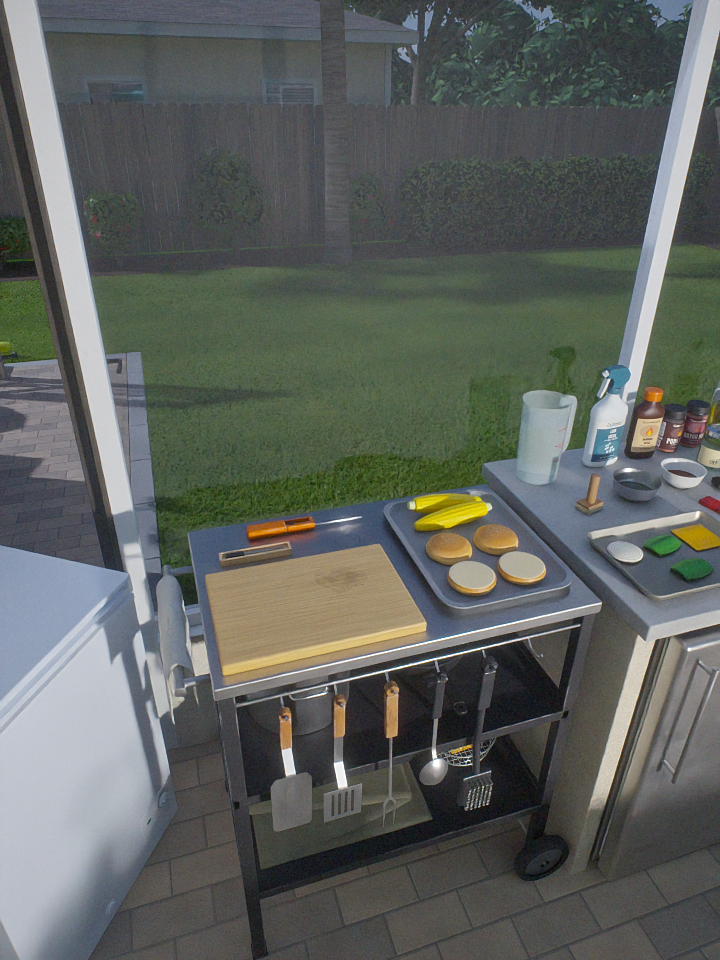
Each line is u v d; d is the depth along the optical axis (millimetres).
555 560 1399
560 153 10030
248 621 1221
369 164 9267
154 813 1749
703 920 1636
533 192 9229
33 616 1347
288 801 1254
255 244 9310
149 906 1658
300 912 1647
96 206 7527
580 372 5020
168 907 1656
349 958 1559
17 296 6918
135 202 7924
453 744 1393
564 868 1746
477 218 9094
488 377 4878
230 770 1220
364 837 1566
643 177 9538
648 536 1511
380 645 1202
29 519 3207
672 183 1684
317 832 1574
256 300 6877
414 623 1219
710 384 4810
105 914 1598
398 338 5698
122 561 1694
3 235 7690
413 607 1258
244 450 3830
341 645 1183
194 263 8422
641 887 1705
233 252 9074
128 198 7978
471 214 9043
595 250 9324
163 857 1766
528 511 1620
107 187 8428
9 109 1232
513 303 6765
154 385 4731
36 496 3397
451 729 1442
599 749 1509
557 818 1749
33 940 1346
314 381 4822
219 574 1344
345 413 4305
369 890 1695
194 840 1808
